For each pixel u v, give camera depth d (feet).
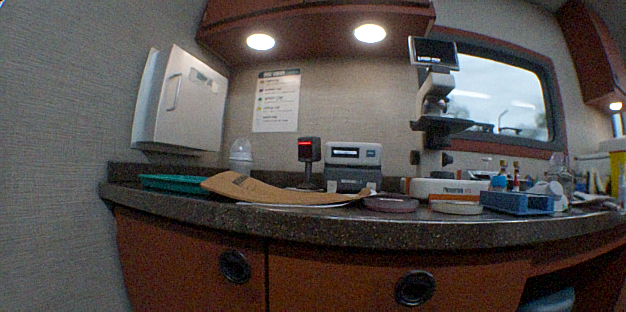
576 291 1.156
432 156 1.927
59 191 0.872
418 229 0.807
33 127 0.575
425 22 1.832
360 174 2.000
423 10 1.716
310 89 3.006
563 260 0.729
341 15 1.955
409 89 2.730
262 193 1.317
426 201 1.404
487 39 2.419
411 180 1.562
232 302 1.096
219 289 1.114
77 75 0.908
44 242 0.660
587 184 1.240
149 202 1.098
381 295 0.935
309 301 1.005
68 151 0.956
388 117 2.788
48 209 0.748
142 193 1.117
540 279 1.369
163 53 1.669
